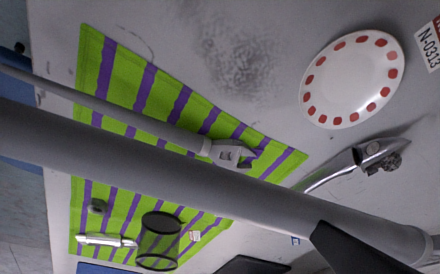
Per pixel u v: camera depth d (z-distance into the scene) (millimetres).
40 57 267
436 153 375
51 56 266
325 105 303
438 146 364
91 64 272
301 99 288
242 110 318
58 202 502
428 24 236
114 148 50
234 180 68
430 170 407
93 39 251
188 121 332
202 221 549
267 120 330
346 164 358
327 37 247
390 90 278
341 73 273
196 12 231
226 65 271
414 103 306
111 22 239
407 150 371
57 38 251
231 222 555
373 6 226
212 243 655
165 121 333
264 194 74
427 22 235
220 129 342
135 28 243
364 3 224
